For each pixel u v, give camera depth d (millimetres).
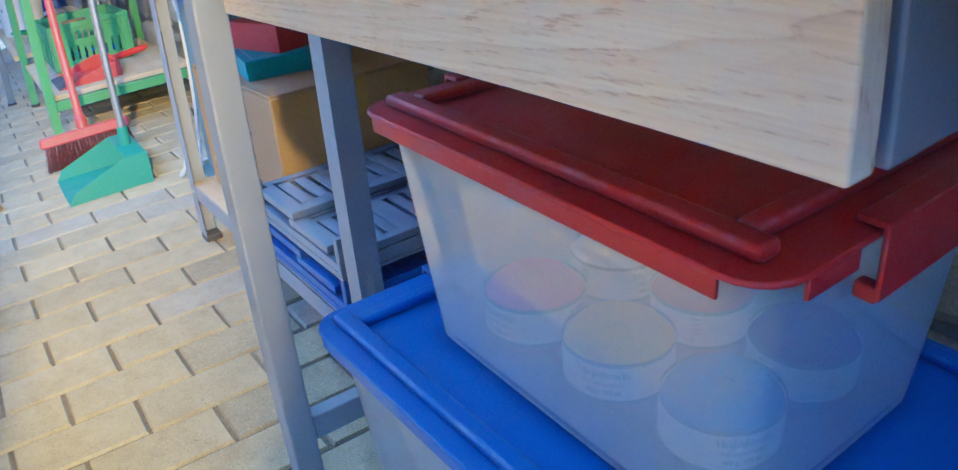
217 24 632
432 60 338
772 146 208
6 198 2019
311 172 1250
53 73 2647
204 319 1351
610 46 247
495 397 613
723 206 401
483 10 296
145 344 1289
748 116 211
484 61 307
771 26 195
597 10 246
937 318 850
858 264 357
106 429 1086
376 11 365
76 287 1501
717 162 455
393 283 1066
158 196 1913
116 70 2448
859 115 185
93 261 1605
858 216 368
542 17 269
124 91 2402
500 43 294
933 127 212
